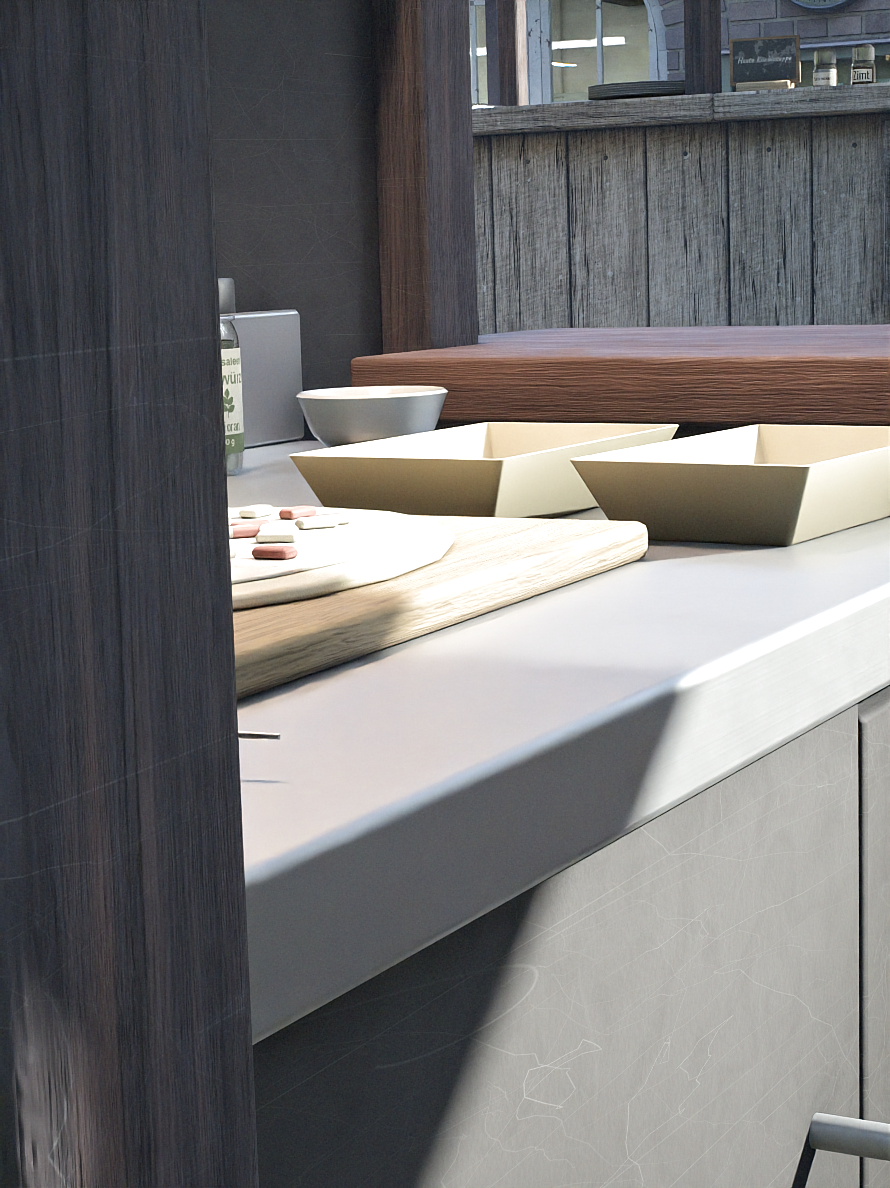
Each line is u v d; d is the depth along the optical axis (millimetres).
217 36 1342
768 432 1017
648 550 855
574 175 4027
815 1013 757
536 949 572
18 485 308
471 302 1554
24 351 308
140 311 330
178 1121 347
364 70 1489
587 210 4025
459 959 536
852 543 857
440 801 489
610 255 4016
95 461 323
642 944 629
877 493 905
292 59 1413
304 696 592
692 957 661
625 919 619
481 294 4147
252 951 427
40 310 311
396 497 925
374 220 1508
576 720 554
